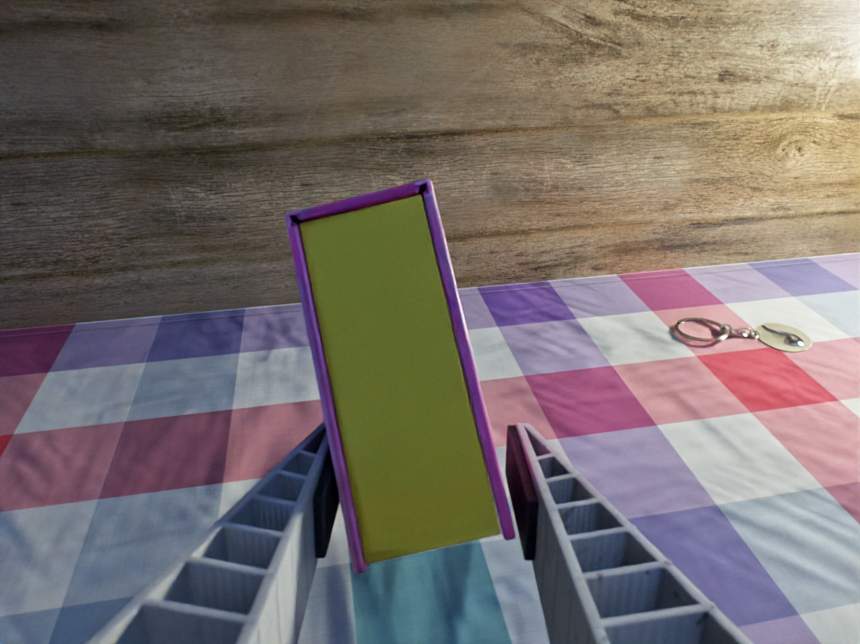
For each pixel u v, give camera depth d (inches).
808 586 10.29
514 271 19.28
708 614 3.14
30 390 14.83
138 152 15.54
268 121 15.75
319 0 14.61
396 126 16.41
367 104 15.99
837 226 20.74
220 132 15.67
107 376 15.31
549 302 18.47
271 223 17.09
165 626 3.15
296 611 3.93
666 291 19.05
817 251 21.11
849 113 18.71
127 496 11.98
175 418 13.96
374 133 16.39
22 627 9.66
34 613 9.87
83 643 9.45
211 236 16.95
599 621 3.06
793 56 17.48
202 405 14.35
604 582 3.44
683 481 12.32
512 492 5.25
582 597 3.24
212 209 16.59
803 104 18.28
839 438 13.38
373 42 15.29
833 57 17.71
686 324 17.40
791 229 20.45
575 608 3.33
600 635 2.96
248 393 14.74
